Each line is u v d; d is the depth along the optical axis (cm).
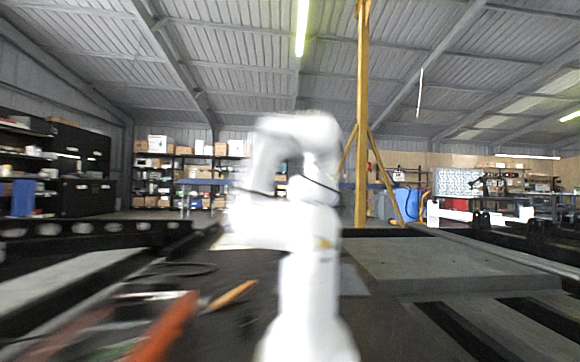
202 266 72.6
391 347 37.5
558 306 147.7
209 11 347.0
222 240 105.5
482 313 136.7
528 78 475.0
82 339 25.3
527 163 769.9
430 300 76.7
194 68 461.9
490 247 98.8
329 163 44.9
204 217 492.4
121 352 25.6
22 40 374.7
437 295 80.1
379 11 345.1
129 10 343.0
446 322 69.2
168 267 71.2
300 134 36.5
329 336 26.5
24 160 384.3
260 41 398.0
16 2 328.9
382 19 357.9
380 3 333.2
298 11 344.9
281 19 359.9
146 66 456.3
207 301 51.0
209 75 482.1
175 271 68.1
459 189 499.3
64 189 404.8
